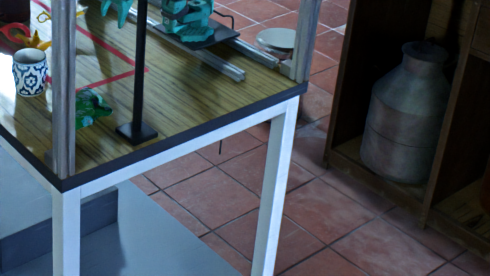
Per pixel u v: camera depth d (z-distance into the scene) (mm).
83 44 1861
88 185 1449
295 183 2713
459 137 2387
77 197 1444
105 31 1924
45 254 2062
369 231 2491
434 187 2419
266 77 1721
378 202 2621
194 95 1651
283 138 1756
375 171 2611
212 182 2717
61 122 1337
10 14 1952
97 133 1522
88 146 1483
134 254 2062
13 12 1950
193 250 2076
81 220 2092
